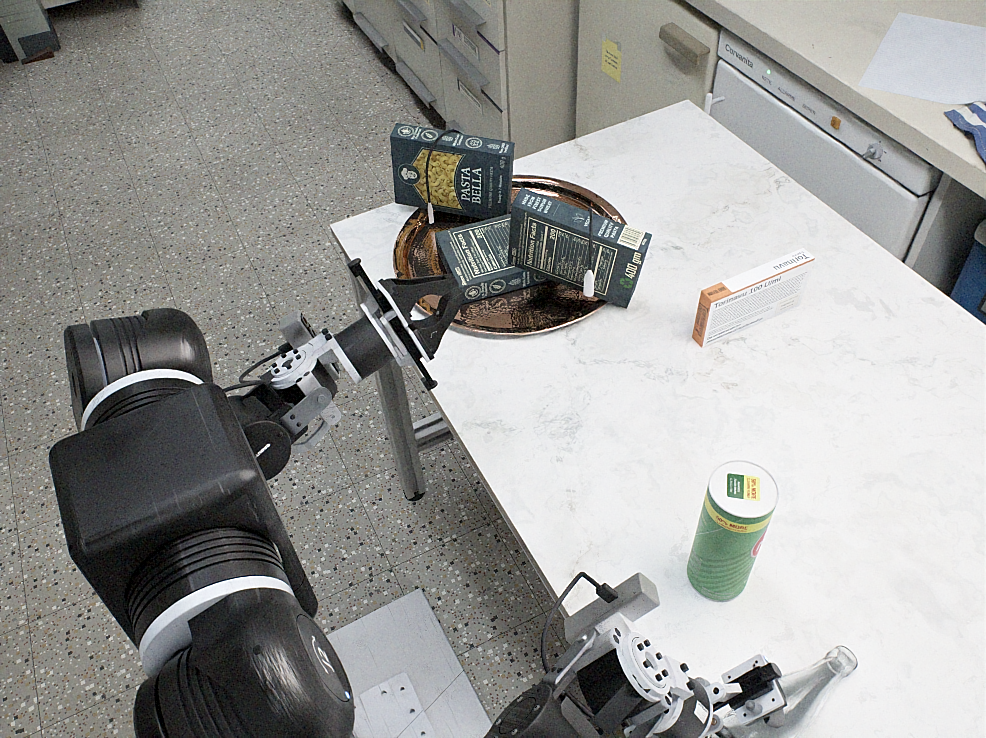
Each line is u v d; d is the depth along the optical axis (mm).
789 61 1511
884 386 1105
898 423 1065
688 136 1506
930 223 1411
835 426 1067
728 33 1659
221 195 2812
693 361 1153
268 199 2783
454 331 1216
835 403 1091
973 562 935
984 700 838
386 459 2055
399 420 1755
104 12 3762
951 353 1136
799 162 1608
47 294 2528
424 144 1283
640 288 1254
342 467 2046
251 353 2319
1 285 2567
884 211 1459
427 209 1388
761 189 1394
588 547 973
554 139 2494
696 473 1032
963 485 1000
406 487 1913
